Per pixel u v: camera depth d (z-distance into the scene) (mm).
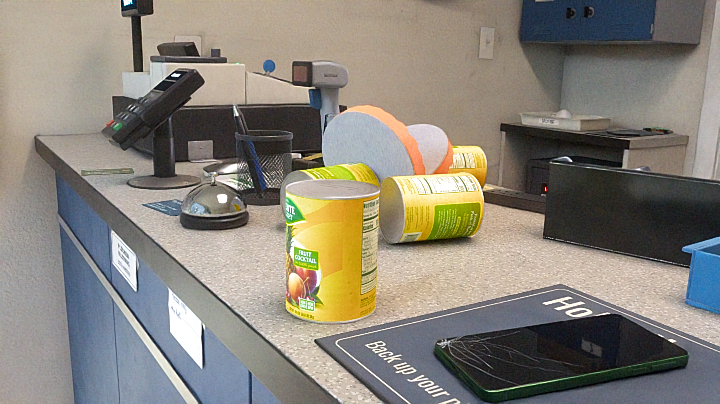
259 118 1302
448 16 2215
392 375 408
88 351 1436
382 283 587
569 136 2186
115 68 1643
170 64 1208
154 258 704
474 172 961
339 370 420
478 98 2370
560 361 413
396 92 2156
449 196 698
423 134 933
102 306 1228
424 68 2202
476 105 2371
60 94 1584
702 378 414
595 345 437
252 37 1833
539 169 2369
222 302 533
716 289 531
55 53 1559
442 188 700
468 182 717
